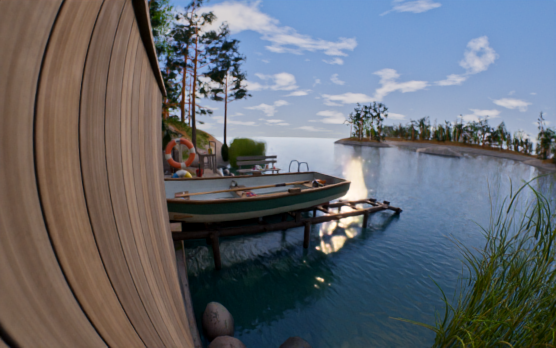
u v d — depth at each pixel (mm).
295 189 2630
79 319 97
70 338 63
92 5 121
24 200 65
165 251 980
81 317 103
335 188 3147
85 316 112
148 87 728
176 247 2416
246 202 2340
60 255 109
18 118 53
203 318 1551
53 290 75
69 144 157
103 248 231
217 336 1382
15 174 54
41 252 76
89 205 208
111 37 234
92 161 230
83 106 187
